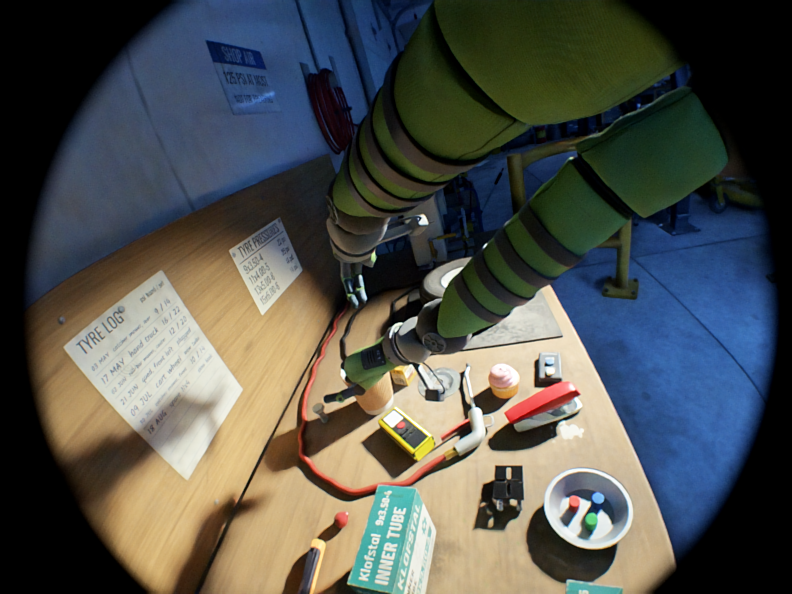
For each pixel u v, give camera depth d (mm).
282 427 752
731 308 1725
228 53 808
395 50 4123
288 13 1211
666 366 1564
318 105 1397
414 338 447
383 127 196
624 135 233
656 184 228
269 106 992
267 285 824
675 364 1554
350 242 399
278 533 527
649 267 2334
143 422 455
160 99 583
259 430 706
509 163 1696
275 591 442
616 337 1848
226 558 503
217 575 478
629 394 1504
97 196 450
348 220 350
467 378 707
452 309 384
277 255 888
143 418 456
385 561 342
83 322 393
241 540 528
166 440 486
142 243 503
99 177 454
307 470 630
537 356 725
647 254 2491
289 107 1129
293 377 869
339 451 651
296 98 1193
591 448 510
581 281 2437
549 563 390
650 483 1135
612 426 530
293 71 1197
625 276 2112
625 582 337
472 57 117
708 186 3009
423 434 597
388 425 637
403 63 157
